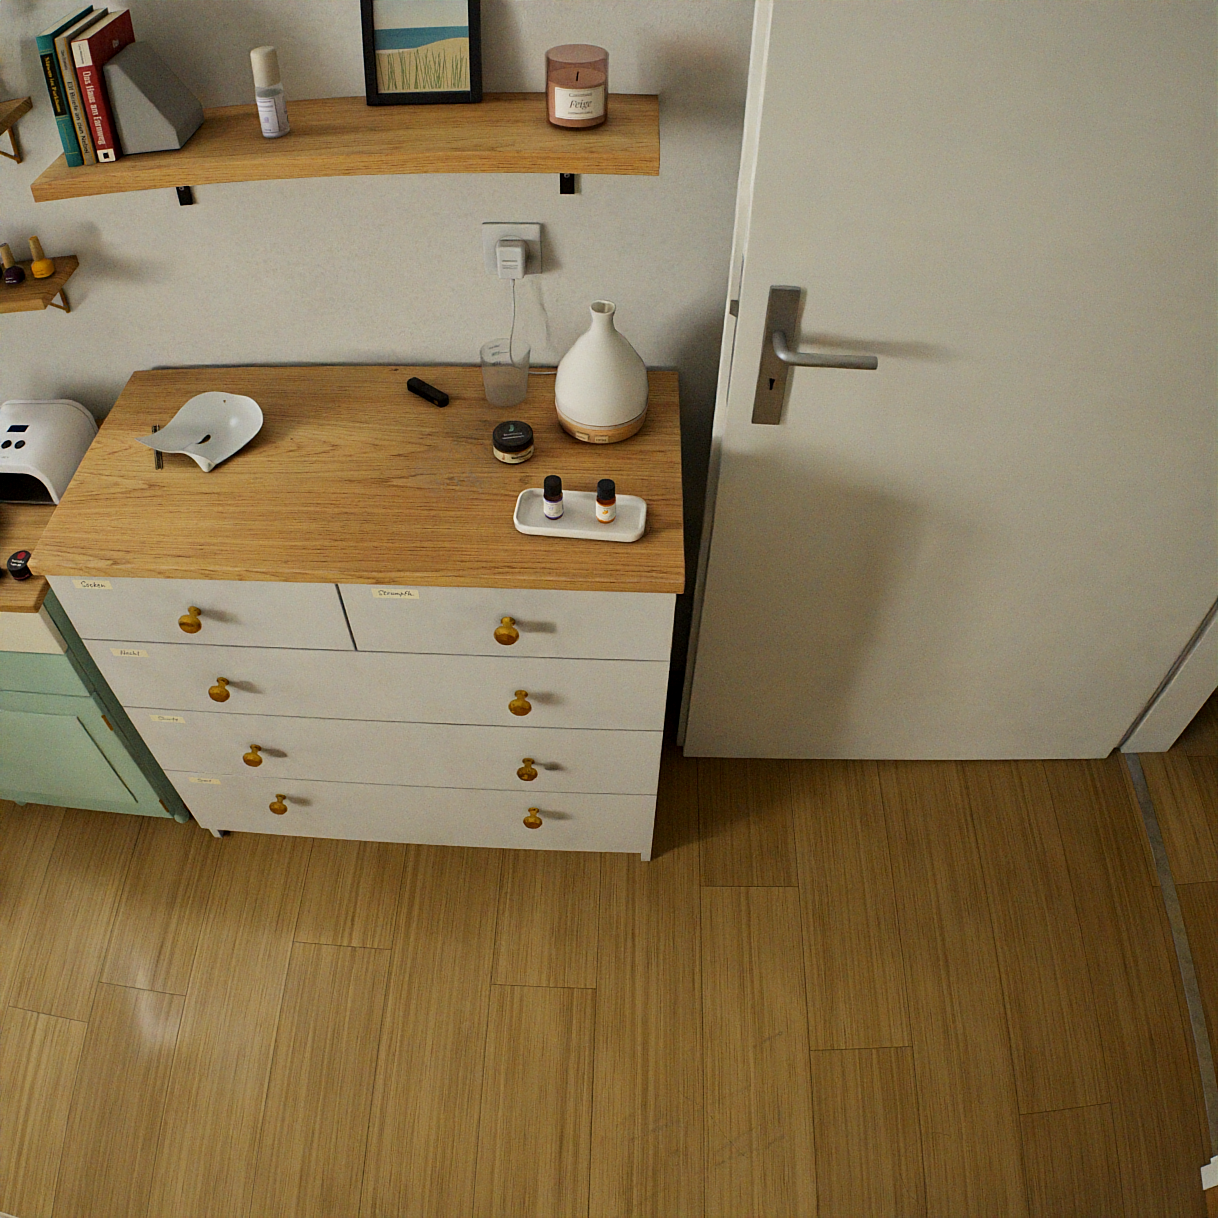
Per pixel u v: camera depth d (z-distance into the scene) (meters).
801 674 1.820
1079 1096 1.572
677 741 2.051
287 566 1.226
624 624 1.310
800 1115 1.573
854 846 1.924
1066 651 1.757
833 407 1.346
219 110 1.174
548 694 1.436
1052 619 1.687
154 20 1.079
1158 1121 1.523
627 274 1.403
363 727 1.518
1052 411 1.333
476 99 1.153
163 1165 1.452
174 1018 1.638
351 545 1.252
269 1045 1.621
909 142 1.042
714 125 1.221
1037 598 1.644
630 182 1.289
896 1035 1.667
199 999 1.667
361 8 1.071
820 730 1.964
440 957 1.754
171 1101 1.533
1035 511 1.485
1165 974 1.722
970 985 1.728
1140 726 1.991
